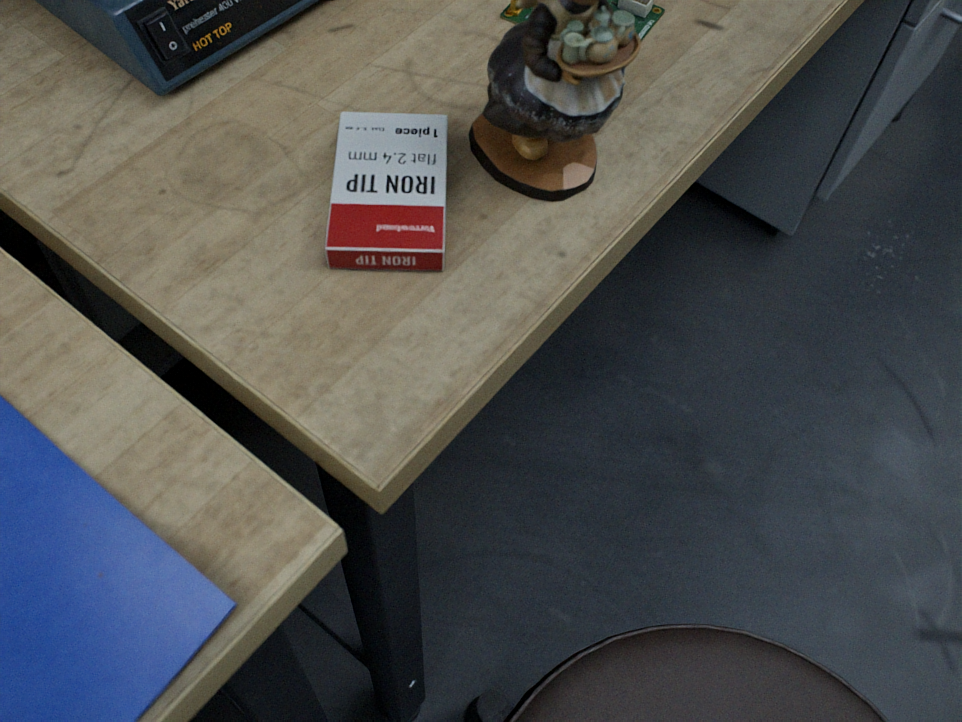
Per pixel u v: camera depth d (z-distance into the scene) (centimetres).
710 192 150.3
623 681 62.4
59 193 45.5
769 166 135.6
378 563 58.2
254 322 41.9
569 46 38.8
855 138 123.4
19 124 47.9
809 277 141.7
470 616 111.7
